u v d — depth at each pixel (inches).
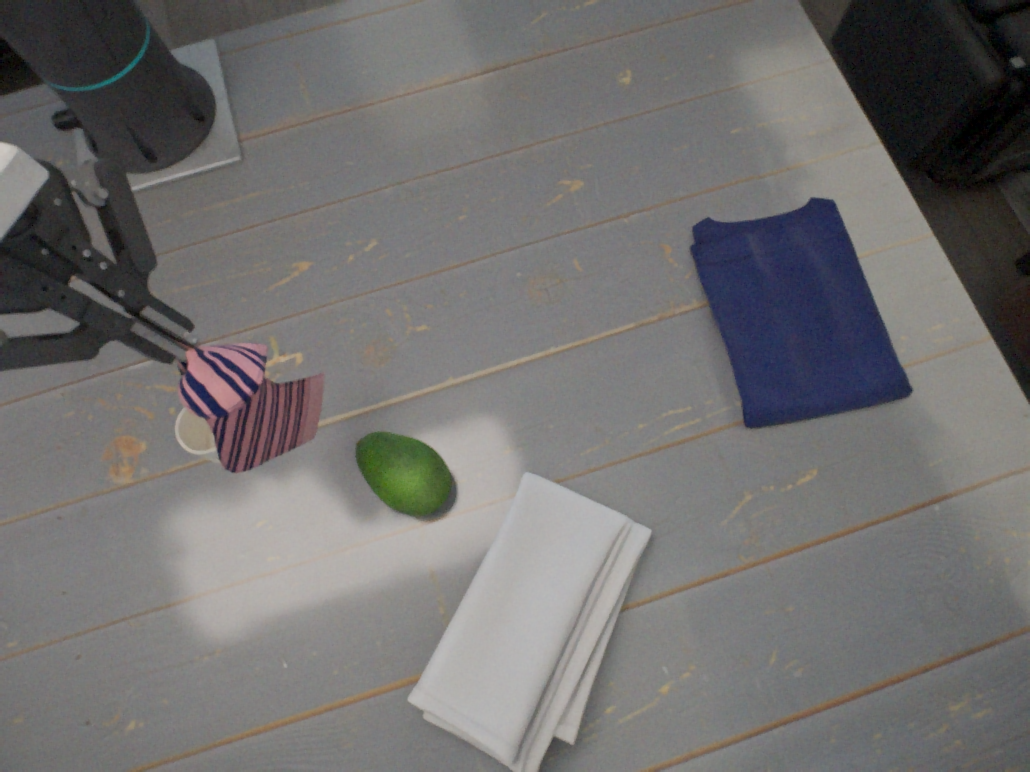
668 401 27.27
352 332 28.46
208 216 30.30
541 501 25.10
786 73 31.98
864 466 26.31
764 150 30.71
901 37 60.50
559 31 33.00
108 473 26.86
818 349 27.44
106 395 27.85
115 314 13.65
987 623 24.48
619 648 24.53
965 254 67.49
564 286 28.88
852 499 25.94
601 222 29.77
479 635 22.63
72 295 12.81
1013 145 58.92
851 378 26.88
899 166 70.69
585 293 28.76
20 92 32.66
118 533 26.14
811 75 31.92
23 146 31.69
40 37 23.80
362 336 28.39
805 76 31.91
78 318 13.00
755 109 31.39
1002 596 24.75
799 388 26.71
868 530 25.58
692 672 24.23
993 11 54.76
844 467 26.32
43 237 12.19
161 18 78.86
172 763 23.67
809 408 26.48
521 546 24.20
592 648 23.07
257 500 26.42
